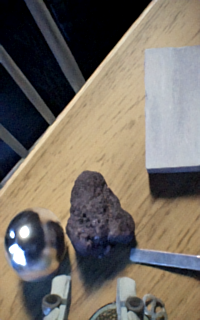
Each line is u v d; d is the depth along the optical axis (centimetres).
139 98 38.4
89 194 33.6
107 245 33.4
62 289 22.8
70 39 125.6
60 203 38.4
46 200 38.8
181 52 35.2
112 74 39.6
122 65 39.5
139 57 39.2
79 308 36.0
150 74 35.5
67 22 118.0
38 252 31.2
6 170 122.7
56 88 123.7
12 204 39.6
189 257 33.5
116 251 36.2
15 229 31.3
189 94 34.3
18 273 32.0
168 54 35.5
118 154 37.9
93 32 124.3
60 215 38.1
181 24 38.8
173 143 33.8
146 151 34.2
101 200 32.9
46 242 31.8
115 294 35.5
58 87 123.6
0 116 126.8
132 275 35.4
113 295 35.5
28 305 37.2
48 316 20.9
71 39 125.7
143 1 122.1
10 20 132.9
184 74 34.7
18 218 32.2
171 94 34.7
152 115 34.7
